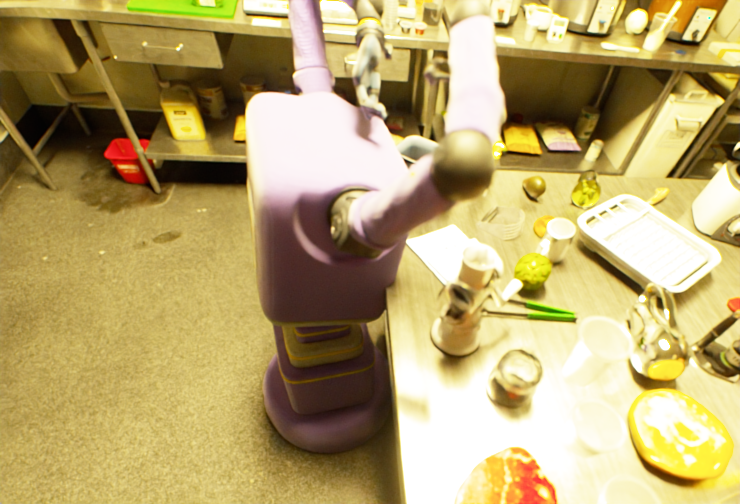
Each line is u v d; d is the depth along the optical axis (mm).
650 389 954
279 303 978
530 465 798
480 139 514
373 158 853
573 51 2050
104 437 1612
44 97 2582
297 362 1335
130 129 2151
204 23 1791
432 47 1960
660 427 853
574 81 2843
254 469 1608
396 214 643
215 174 2640
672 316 911
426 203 591
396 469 1672
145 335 1898
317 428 1547
